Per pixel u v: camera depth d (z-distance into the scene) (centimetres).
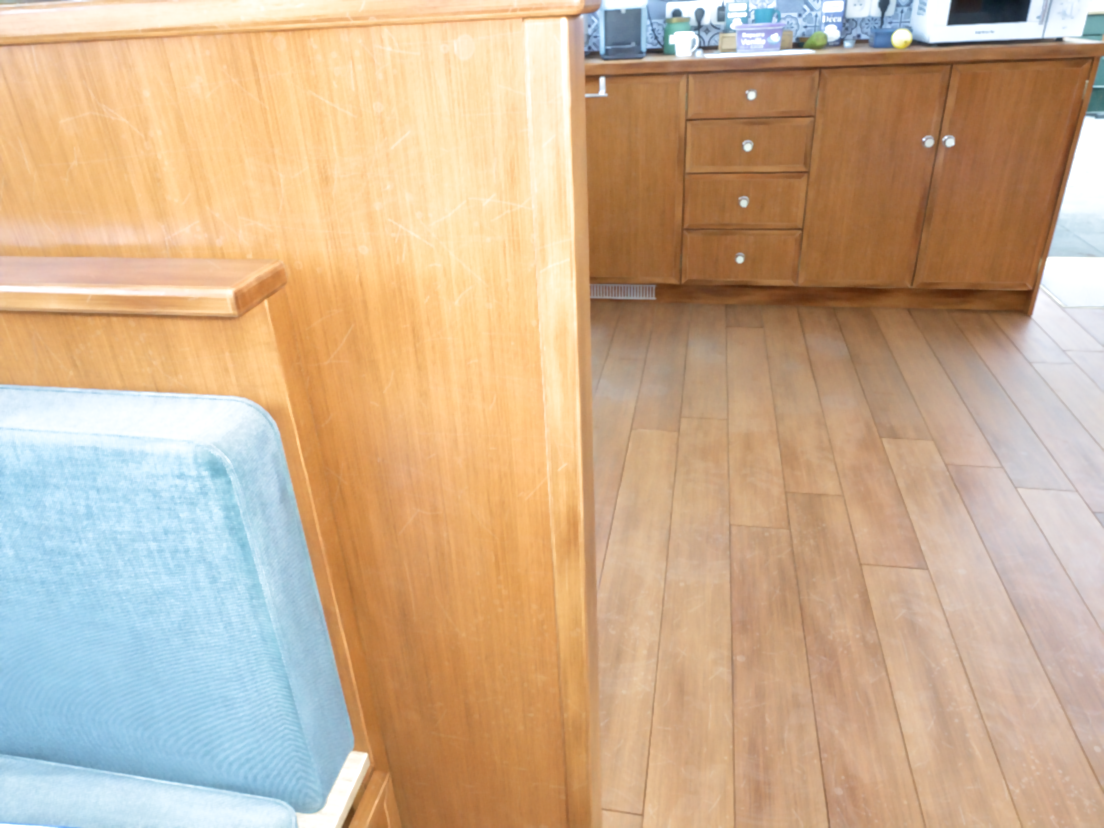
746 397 233.1
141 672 67.0
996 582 155.9
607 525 179.4
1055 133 250.7
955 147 258.3
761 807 115.3
